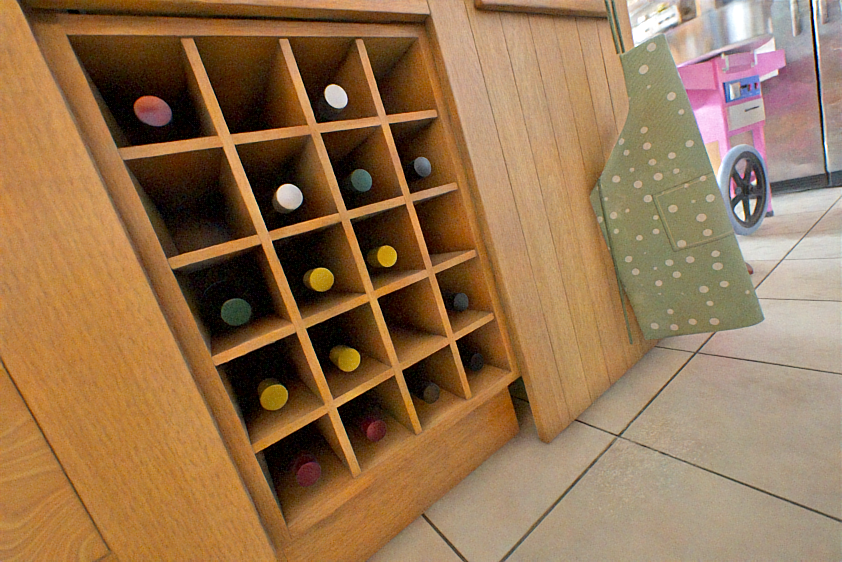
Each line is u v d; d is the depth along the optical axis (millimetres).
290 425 430
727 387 648
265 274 476
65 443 305
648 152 674
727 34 1281
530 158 618
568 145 675
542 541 475
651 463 541
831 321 742
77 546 315
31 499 300
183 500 350
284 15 417
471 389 605
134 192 347
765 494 448
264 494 409
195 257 379
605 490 520
